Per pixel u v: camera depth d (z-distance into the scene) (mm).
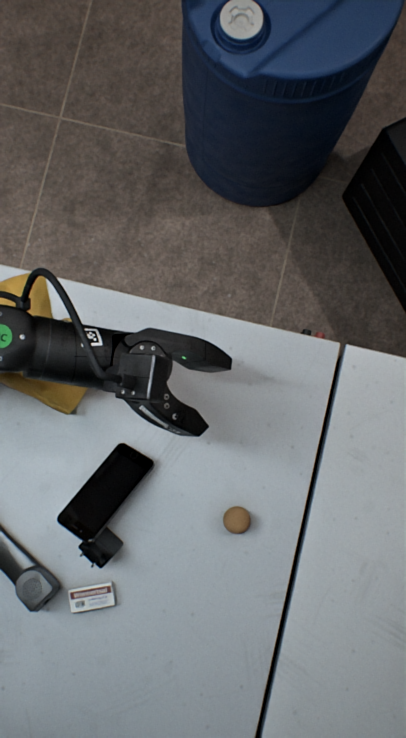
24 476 1051
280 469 1054
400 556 1042
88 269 1819
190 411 814
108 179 1843
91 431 1058
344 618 1033
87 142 1853
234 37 1205
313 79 1191
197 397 1064
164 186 1842
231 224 1833
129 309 1077
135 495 1049
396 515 1048
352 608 1034
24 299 755
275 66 1182
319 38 1187
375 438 1059
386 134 1446
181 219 1833
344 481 1053
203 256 1824
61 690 1021
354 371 1069
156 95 1866
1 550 1024
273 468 1054
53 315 1075
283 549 1042
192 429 818
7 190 1839
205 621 1032
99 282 1816
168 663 1026
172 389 1065
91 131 1856
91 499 1010
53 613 1032
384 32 1189
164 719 1018
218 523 1046
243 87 1252
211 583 1037
